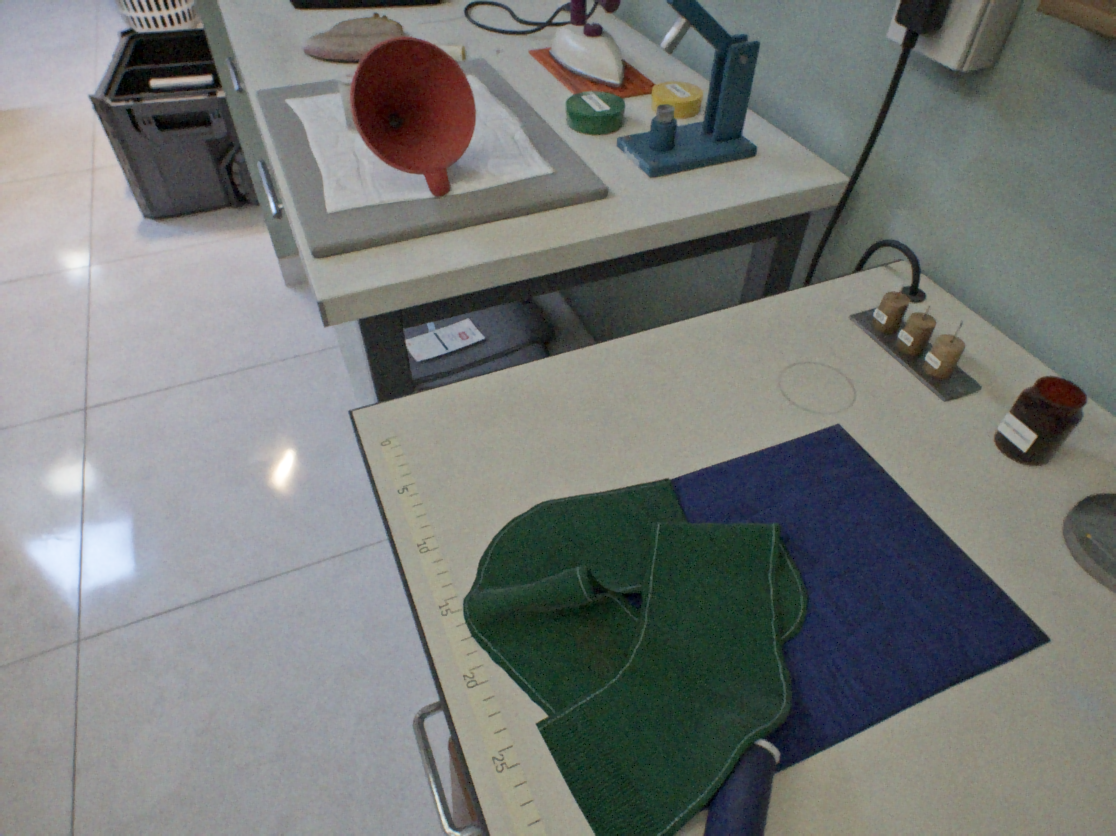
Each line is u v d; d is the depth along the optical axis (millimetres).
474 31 1061
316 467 1519
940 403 584
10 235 2123
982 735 401
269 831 1042
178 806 1064
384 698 1179
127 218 2196
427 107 724
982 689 419
